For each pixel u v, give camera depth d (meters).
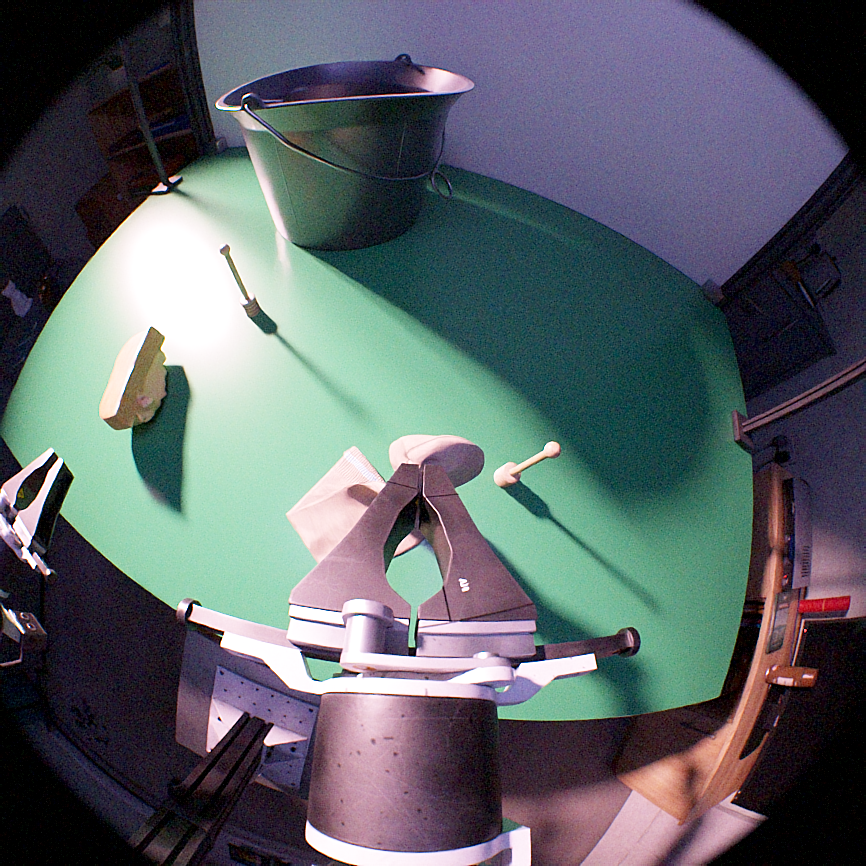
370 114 0.200
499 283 0.409
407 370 0.347
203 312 0.337
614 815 0.626
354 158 0.252
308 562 0.274
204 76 0.272
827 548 0.512
